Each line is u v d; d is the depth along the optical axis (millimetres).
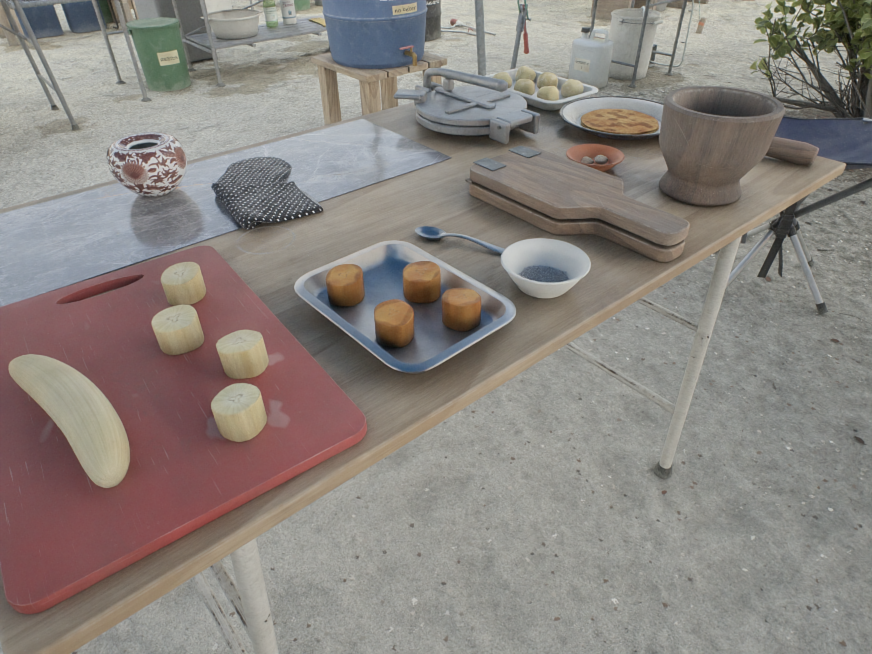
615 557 1179
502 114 1006
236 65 4295
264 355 529
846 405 1503
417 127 1076
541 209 746
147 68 3716
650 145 989
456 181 885
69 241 751
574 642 1051
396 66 2802
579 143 1001
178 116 3396
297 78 4000
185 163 846
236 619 1092
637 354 1672
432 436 1439
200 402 502
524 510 1269
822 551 1185
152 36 3590
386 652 1042
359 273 620
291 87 3832
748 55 4308
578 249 657
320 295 643
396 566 1170
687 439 1421
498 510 1270
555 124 1078
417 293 619
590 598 1114
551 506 1276
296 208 803
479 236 750
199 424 482
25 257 721
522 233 755
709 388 1559
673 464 1359
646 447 1403
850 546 1193
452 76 1065
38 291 661
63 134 3177
